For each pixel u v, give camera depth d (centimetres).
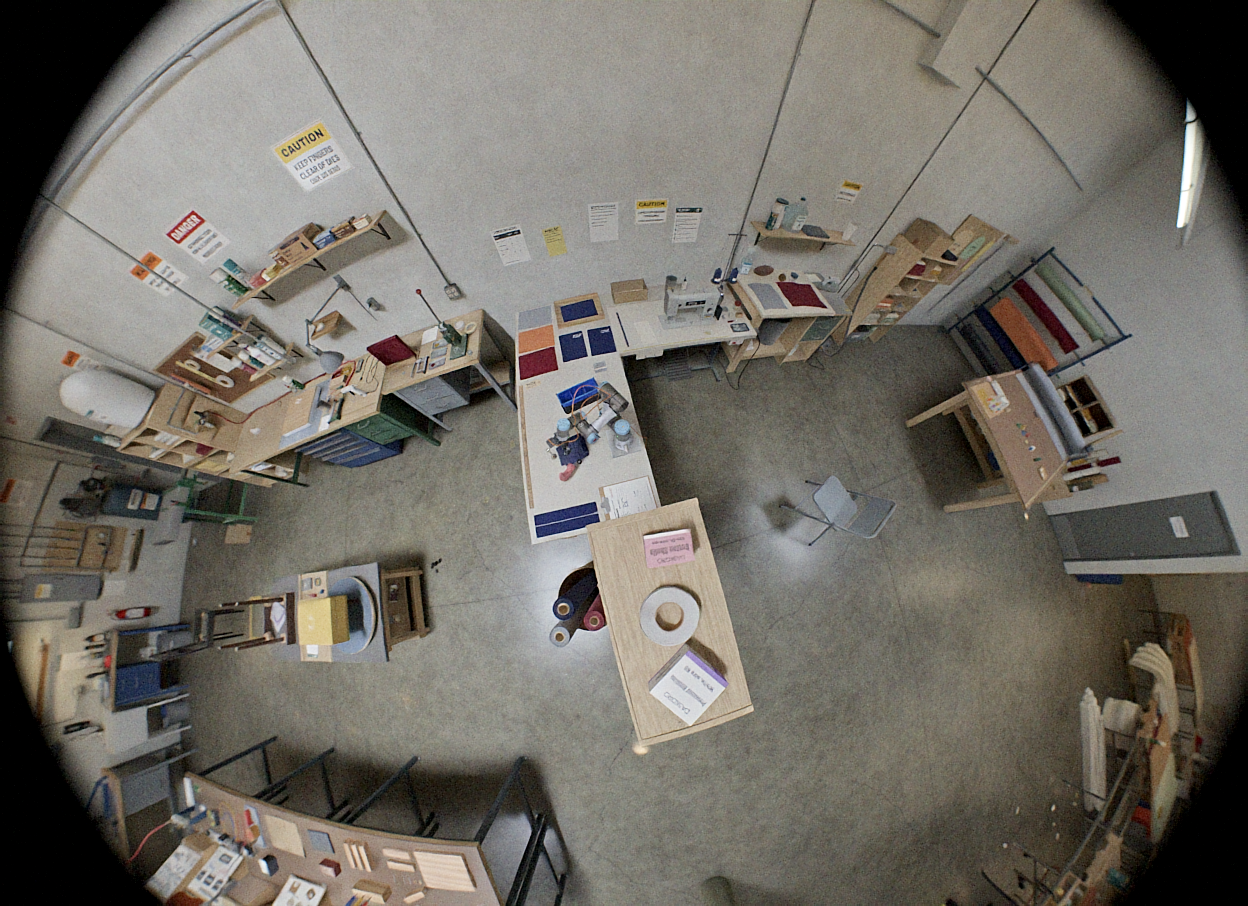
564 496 147.2
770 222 148.4
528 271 166.4
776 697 168.1
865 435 250.5
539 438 158.6
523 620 188.2
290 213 67.1
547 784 140.4
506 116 76.3
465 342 167.0
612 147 102.7
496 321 199.6
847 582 199.5
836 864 101.4
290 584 132.7
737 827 126.1
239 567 173.3
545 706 165.0
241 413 146.7
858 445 246.0
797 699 166.4
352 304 131.1
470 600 190.9
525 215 128.0
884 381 279.1
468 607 188.8
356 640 121.7
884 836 106.2
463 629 182.2
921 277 183.5
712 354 257.2
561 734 157.3
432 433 225.5
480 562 202.1
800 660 178.1
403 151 72.6
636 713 50.6
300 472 213.1
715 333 190.5
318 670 151.6
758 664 178.5
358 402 154.7
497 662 175.1
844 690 166.2
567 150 99.5
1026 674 144.6
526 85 66.4
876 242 179.4
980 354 273.3
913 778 125.8
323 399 156.1
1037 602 174.1
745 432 246.9
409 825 110.1
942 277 183.1
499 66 56.3
